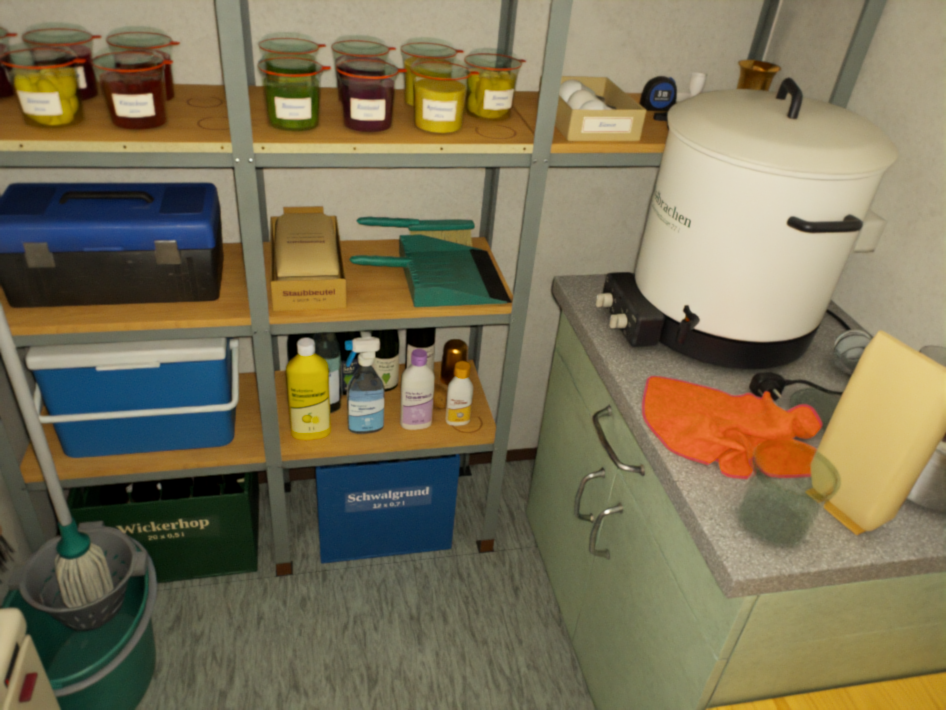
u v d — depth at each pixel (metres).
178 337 1.517
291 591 1.947
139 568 1.627
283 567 1.966
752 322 1.286
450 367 1.979
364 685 1.756
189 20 1.500
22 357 1.818
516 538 2.147
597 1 1.635
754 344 1.313
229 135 1.339
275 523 1.870
